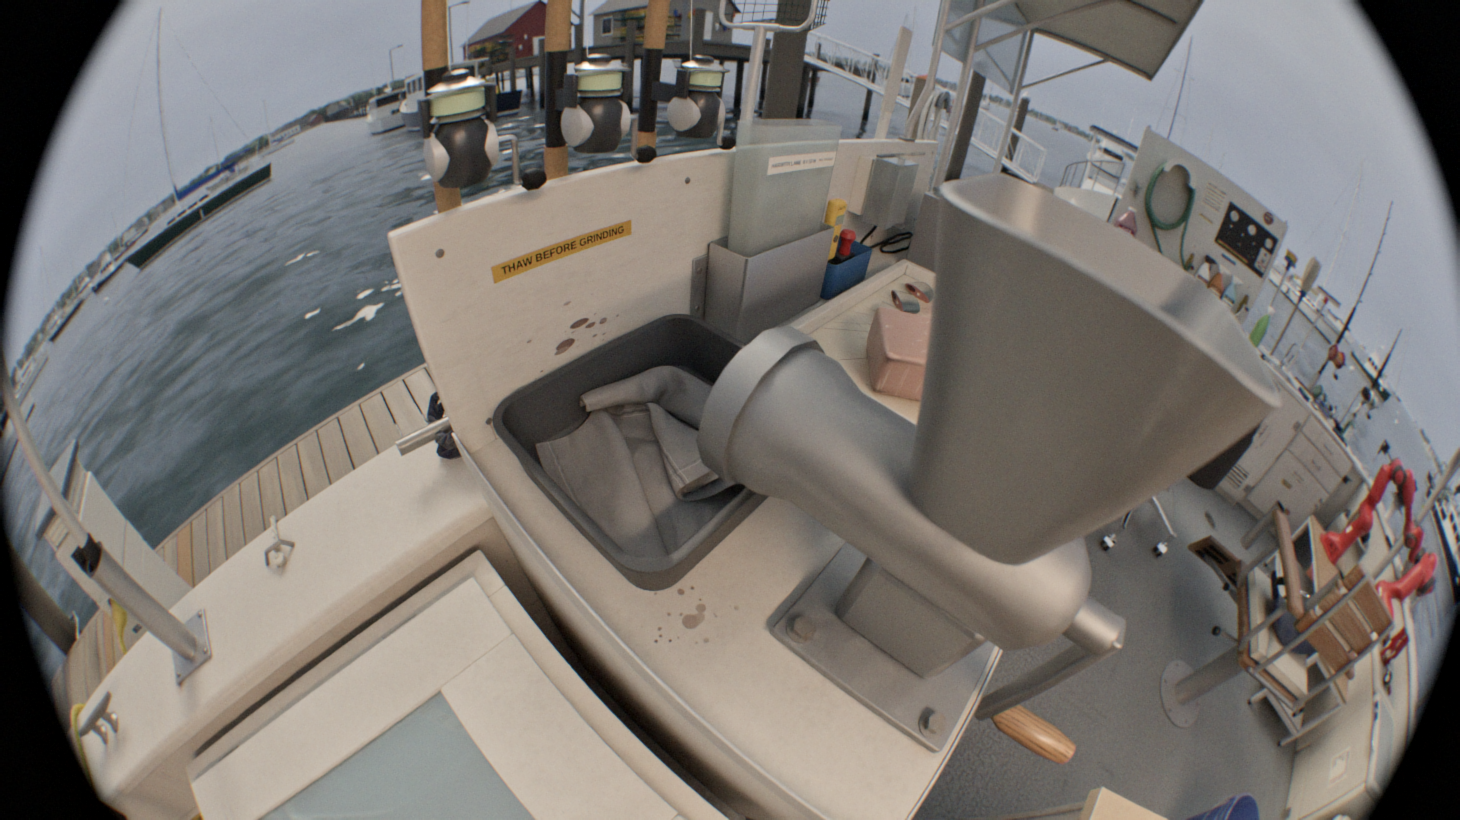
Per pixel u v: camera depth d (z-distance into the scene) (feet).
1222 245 5.116
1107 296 0.337
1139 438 0.382
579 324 1.641
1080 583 0.685
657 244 1.733
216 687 0.809
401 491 1.786
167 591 1.566
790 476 0.952
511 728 1.282
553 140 1.254
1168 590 4.421
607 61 0.982
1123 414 0.386
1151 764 2.708
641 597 1.237
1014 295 0.414
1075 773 2.867
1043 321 0.406
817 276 2.390
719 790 2.190
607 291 1.667
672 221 1.723
